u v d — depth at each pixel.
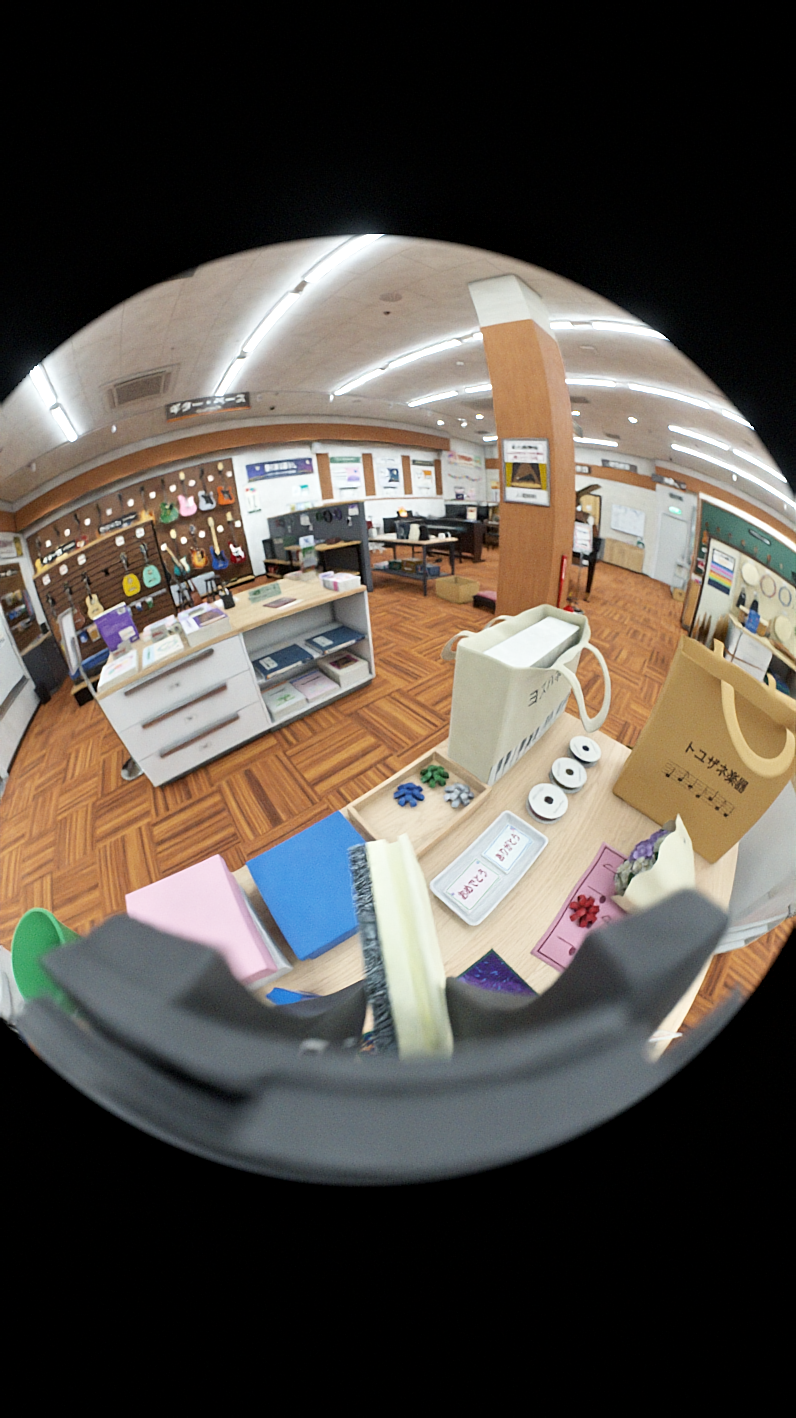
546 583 2.017
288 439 4.559
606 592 3.985
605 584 4.438
